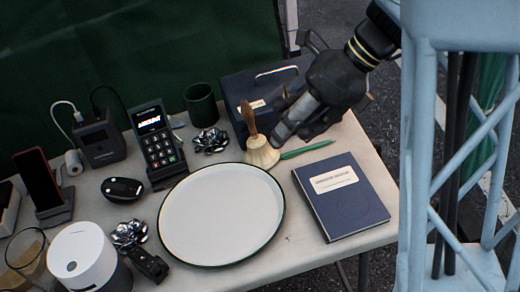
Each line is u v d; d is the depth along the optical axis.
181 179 0.915
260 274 0.835
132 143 0.993
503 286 0.360
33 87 0.910
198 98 1.010
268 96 0.941
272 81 0.968
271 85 0.961
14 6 0.726
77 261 0.670
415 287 0.325
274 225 0.875
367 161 0.976
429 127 0.243
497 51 0.212
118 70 0.997
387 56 0.623
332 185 0.922
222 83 0.964
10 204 0.856
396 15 0.517
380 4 0.522
